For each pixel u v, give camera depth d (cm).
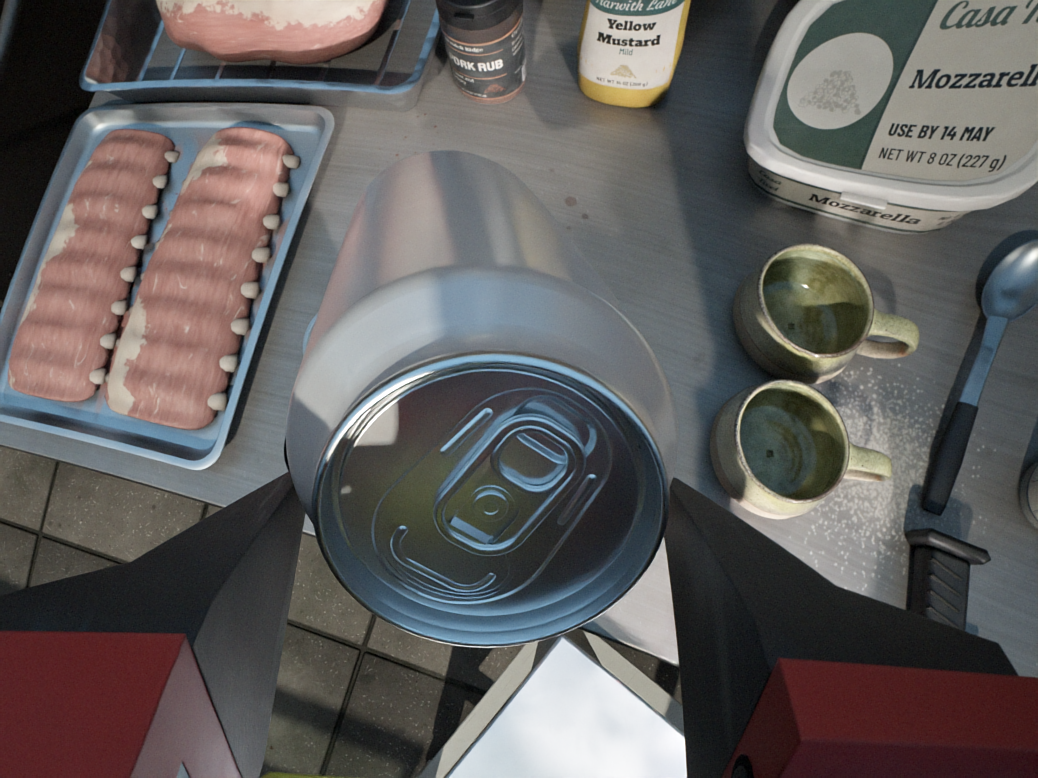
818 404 38.6
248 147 49.8
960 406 37.5
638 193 43.8
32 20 61.2
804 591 8.2
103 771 7.3
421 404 9.5
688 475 46.7
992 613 40.0
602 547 10.9
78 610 9.4
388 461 10.2
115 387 57.2
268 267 53.8
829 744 6.3
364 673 150.1
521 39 38.7
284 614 12.6
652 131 42.3
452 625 12.4
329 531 11.2
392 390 8.9
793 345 37.2
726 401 44.8
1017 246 36.0
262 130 49.8
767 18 38.3
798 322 41.2
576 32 42.3
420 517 11.0
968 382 37.1
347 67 48.5
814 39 33.5
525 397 9.2
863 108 33.3
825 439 41.1
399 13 46.2
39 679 8.3
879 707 6.3
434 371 8.7
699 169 41.8
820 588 8.3
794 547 44.9
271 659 11.9
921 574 39.6
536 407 9.4
